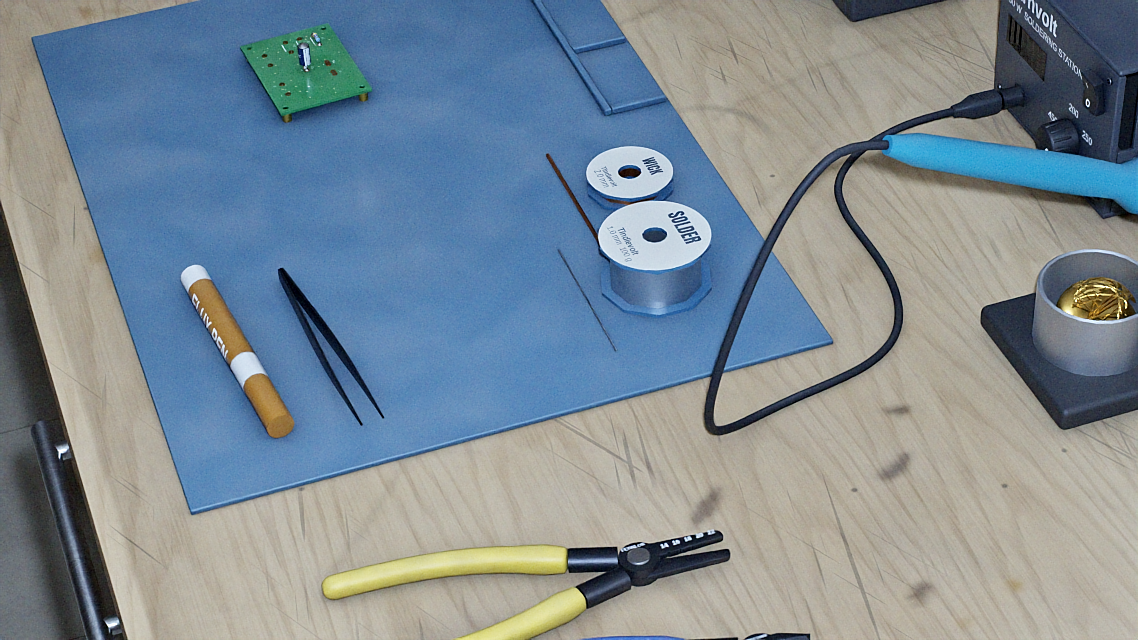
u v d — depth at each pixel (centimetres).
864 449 106.9
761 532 103.2
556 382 110.7
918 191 120.9
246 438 108.7
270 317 115.1
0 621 225.5
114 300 117.0
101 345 114.5
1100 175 102.7
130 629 100.5
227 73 131.0
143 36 134.1
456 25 133.6
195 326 114.8
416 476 106.8
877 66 129.4
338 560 103.0
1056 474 105.2
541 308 114.7
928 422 108.0
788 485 105.3
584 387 110.3
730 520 103.9
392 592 101.5
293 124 127.1
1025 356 108.9
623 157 122.1
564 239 118.7
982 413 108.3
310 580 102.2
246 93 129.5
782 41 131.6
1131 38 114.7
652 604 100.3
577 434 108.4
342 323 114.5
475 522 104.4
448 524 104.4
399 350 112.9
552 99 127.8
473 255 118.0
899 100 127.0
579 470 106.6
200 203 122.2
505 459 107.4
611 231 114.4
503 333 113.5
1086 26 115.7
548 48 131.5
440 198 121.7
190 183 123.5
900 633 98.5
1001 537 102.4
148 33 134.3
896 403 109.1
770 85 128.5
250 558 103.3
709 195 120.9
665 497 105.1
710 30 132.7
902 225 118.9
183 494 106.5
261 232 120.2
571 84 128.8
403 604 100.9
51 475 121.3
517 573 101.8
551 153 124.2
